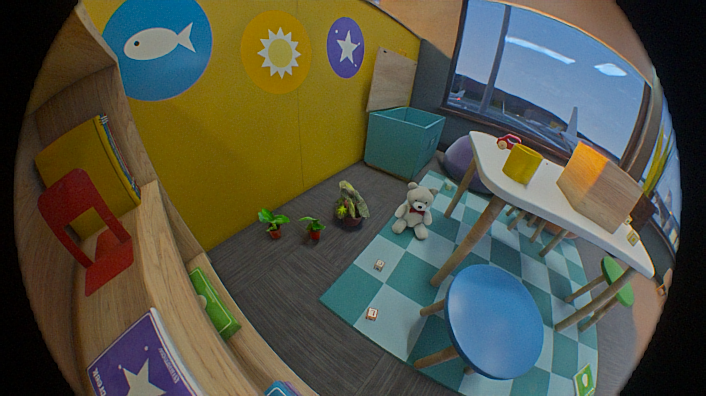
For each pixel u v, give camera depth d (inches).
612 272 11.68
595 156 8.45
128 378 2.54
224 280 22.97
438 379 14.59
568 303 18.90
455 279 14.31
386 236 32.40
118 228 7.51
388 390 14.21
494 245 31.29
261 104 24.02
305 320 20.32
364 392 14.08
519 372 7.26
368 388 14.43
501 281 13.80
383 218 36.47
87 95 5.57
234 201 27.51
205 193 22.70
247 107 22.51
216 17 12.95
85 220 6.87
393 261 28.19
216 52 15.46
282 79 24.55
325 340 18.58
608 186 7.38
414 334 19.20
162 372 3.50
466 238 18.64
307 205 38.05
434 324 20.11
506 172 14.03
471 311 11.81
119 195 9.38
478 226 16.90
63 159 4.25
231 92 19.63
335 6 23.50
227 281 22.94
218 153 22.08
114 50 6.53
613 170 6.65
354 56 33.68
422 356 16.95
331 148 42.62
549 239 32.57
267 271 25.28
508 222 37.24
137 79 10.11
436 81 58.50
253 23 16.57
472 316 11.47
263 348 14.75
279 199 36.10
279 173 33.21
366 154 51.90
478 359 8.79
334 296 23.09
